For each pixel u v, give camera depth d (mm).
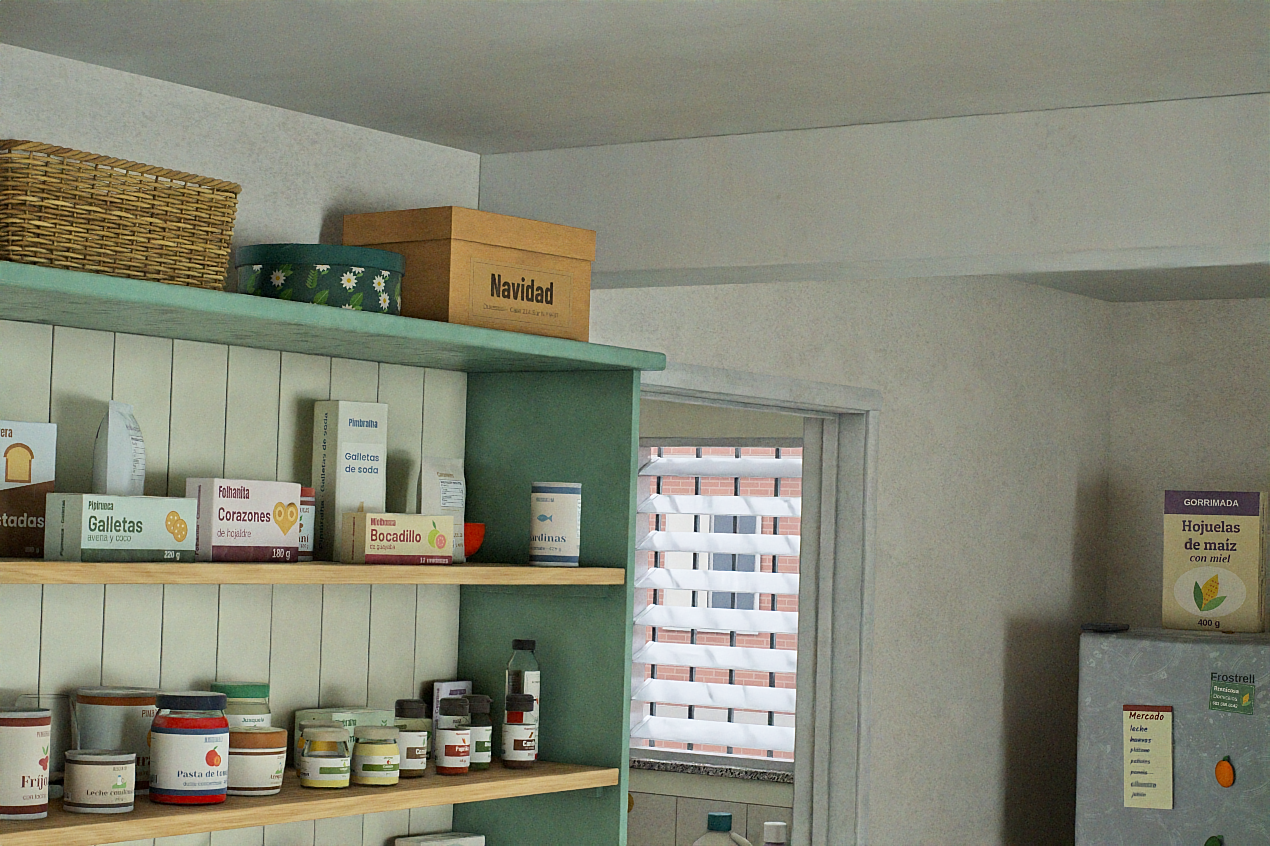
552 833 3359
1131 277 4895
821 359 4353
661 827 6004
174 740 2706
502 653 3424
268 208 3180
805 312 4307
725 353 4091
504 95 3060
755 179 3274
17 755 2534
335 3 2548
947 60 2752
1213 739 4491
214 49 2816
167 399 2999
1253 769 4445
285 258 2910
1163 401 5324
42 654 2833
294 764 3157
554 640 3374
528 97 3069
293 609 3185
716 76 2891
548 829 3363
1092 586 5315
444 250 3103
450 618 3453
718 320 4074
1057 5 2454
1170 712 4533
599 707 3325
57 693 2852
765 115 3148
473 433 3475
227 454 3085
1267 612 5166
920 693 4661
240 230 3137
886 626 4550
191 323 2772
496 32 2673
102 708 2794
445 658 3443
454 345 2986
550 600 3382
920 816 4661
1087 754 4630
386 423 3147
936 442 4715
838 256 3195
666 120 3209
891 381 4567
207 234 2694
